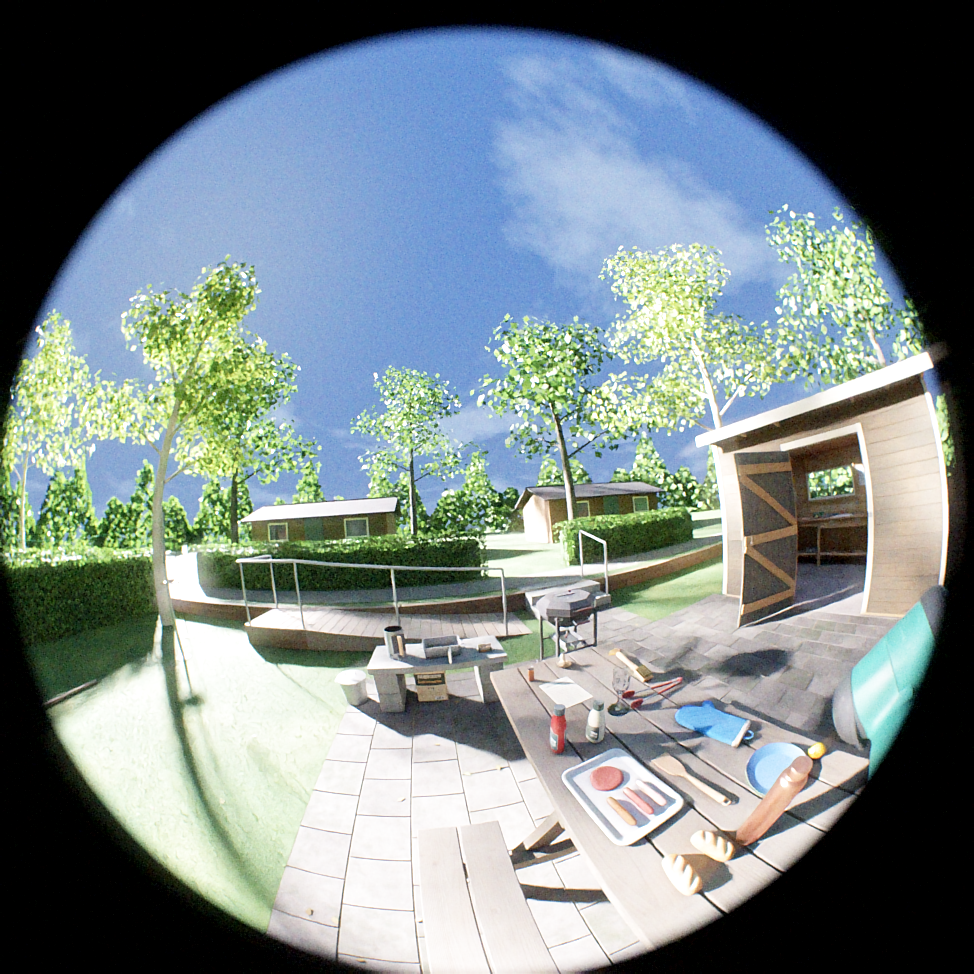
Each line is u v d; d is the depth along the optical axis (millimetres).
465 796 913
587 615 1968
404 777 1043
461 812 789
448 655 1848
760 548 1926
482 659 1885
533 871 377
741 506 2025
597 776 456
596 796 389
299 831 446
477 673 2096
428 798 886
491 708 1797
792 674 852
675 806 250
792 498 1810
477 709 1795
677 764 389
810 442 1483
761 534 1916
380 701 1734
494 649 2043
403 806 807
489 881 241
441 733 1502
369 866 364
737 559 2750
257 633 2668
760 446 2277
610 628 3009
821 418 1262
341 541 5414
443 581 5755
